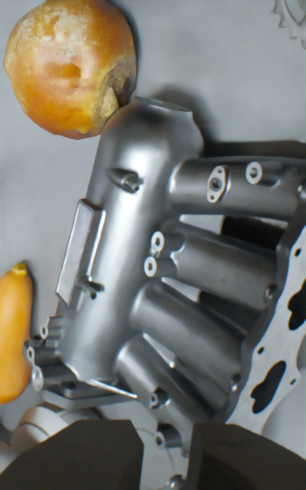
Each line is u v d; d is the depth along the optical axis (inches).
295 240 9.60
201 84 13.48
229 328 11.42
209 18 13.16
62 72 14.40
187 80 13.80
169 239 11.84
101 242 12.72
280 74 11.79
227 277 11.11
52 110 14.78
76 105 14.46
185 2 13.67
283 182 10.28
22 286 18.30
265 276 10.44
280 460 4.06
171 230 12.30
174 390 12.08
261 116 12.23
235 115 12.78
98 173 12.96
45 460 4.32
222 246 11.42
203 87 13.44
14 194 19.54
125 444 4.71
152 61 14.63
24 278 18.49
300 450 11.35
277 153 11.96
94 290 12.46
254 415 10.67
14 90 15.68
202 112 13.51
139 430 15.43
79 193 17.06
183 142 12.18
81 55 14.23
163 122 12.24
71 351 13.25
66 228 17.59
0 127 19.95
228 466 4.08
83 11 14.30
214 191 11.31
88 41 14.08
